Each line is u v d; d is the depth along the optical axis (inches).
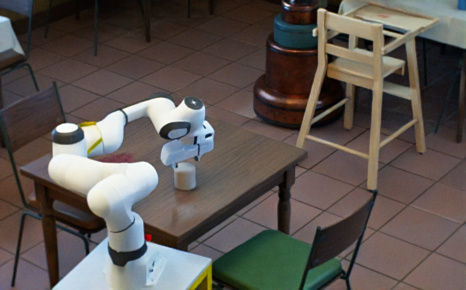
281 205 169.25
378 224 202.27
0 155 226.51
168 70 266.49
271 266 157.74
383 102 250.14
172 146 149.48
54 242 166.89
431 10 221.00
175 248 147.38
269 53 235.29
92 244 195.92
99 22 295.90
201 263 136.84
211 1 299.39
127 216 126.38
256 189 156.94
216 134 170.89
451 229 200.66
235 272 156.35
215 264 158.19
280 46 232.49
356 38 221.82
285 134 235.43
